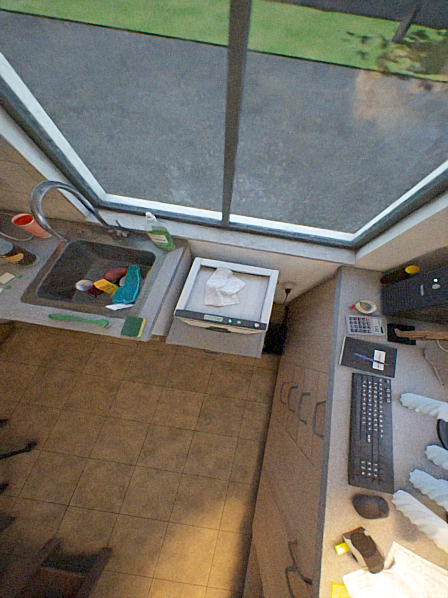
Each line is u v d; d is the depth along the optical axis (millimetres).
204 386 1485
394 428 660
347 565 536
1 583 1082
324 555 541
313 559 615
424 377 724
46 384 1429
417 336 670
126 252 890
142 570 1130
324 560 537
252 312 773
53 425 1346
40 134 546
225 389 1486
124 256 936
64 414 1372
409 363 739
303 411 920
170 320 982
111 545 1158
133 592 1098
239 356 1576
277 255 887
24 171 614
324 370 846
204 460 1326
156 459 1313
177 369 1515
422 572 537
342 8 4128
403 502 566
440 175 494
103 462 1291
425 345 767
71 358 1500
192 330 932
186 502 1245
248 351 913
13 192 733
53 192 694
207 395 1464
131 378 1475
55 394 1411
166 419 1396
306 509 710
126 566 1132
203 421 1405
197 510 1234
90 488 1242
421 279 667
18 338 1528
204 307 769
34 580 1001
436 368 738
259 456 1351
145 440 1346
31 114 514
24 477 1242
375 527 568
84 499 1222
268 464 1130
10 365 1459
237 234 832
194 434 1374
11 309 725
